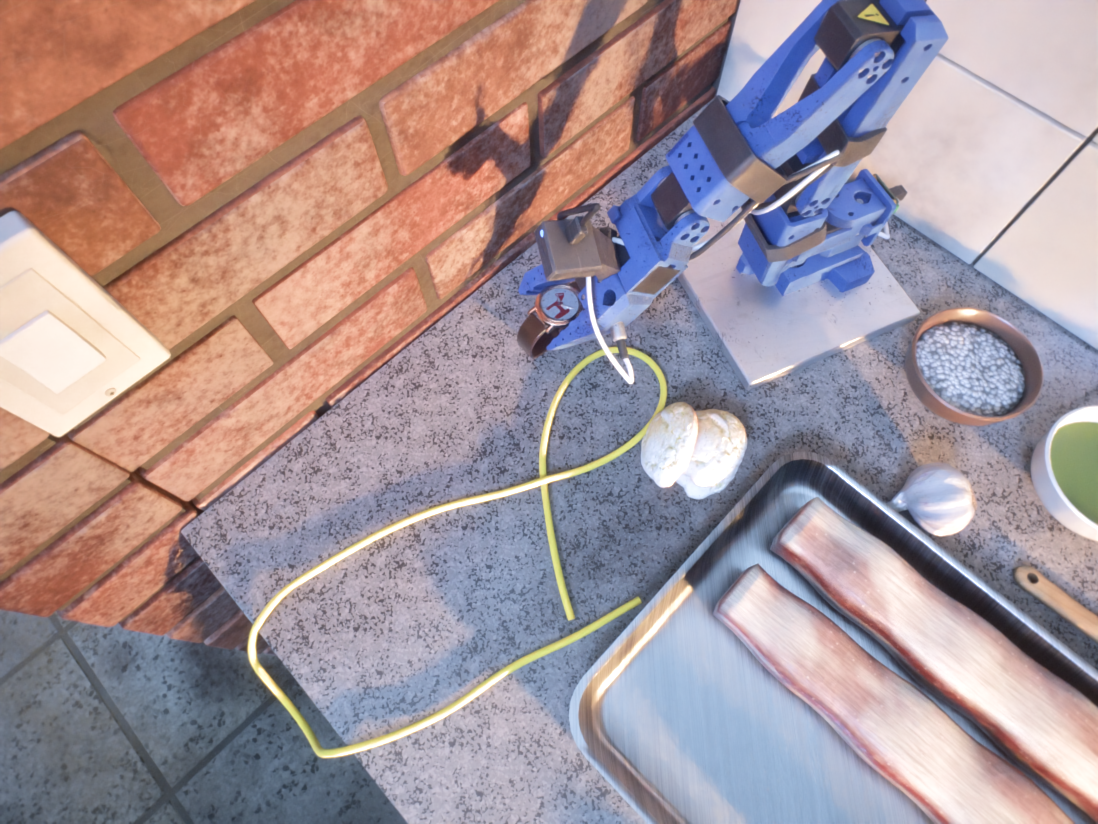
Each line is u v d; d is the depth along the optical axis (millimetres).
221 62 316
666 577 516
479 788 462
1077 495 504
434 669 492
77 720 1304
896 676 449
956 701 451
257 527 535
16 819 1239
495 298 617
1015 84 495
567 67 512
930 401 534
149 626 602
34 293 303
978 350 556
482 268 618
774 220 505
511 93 478
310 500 543
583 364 582
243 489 548
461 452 558
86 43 270
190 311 398
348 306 513
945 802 418
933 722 434
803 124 393
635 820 453
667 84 632
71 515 439
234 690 1322
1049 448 501
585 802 458
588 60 520
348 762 1271
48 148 289
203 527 536
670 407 532
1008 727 435
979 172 558
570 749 470
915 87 550
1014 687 441
